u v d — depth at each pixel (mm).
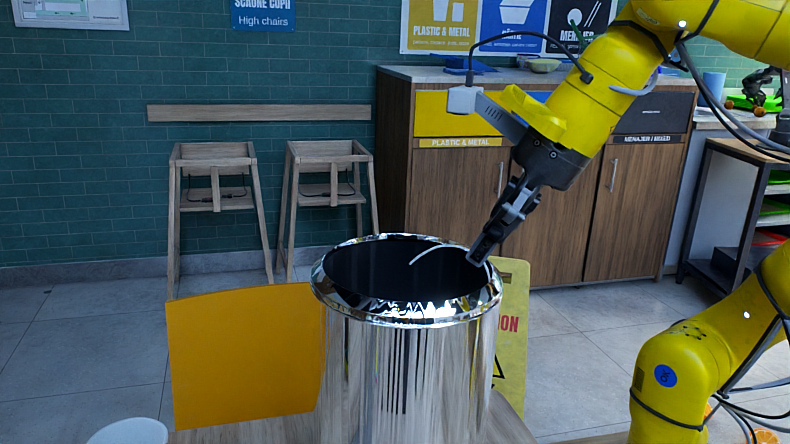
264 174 3015
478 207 2738
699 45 3466
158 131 2805
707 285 2914
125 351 2360
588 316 2797
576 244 2966
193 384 1138
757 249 3046
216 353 1153
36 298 2760
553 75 2778
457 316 603
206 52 2746
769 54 508
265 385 1204
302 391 1229
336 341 632
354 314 606
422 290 818
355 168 2977
